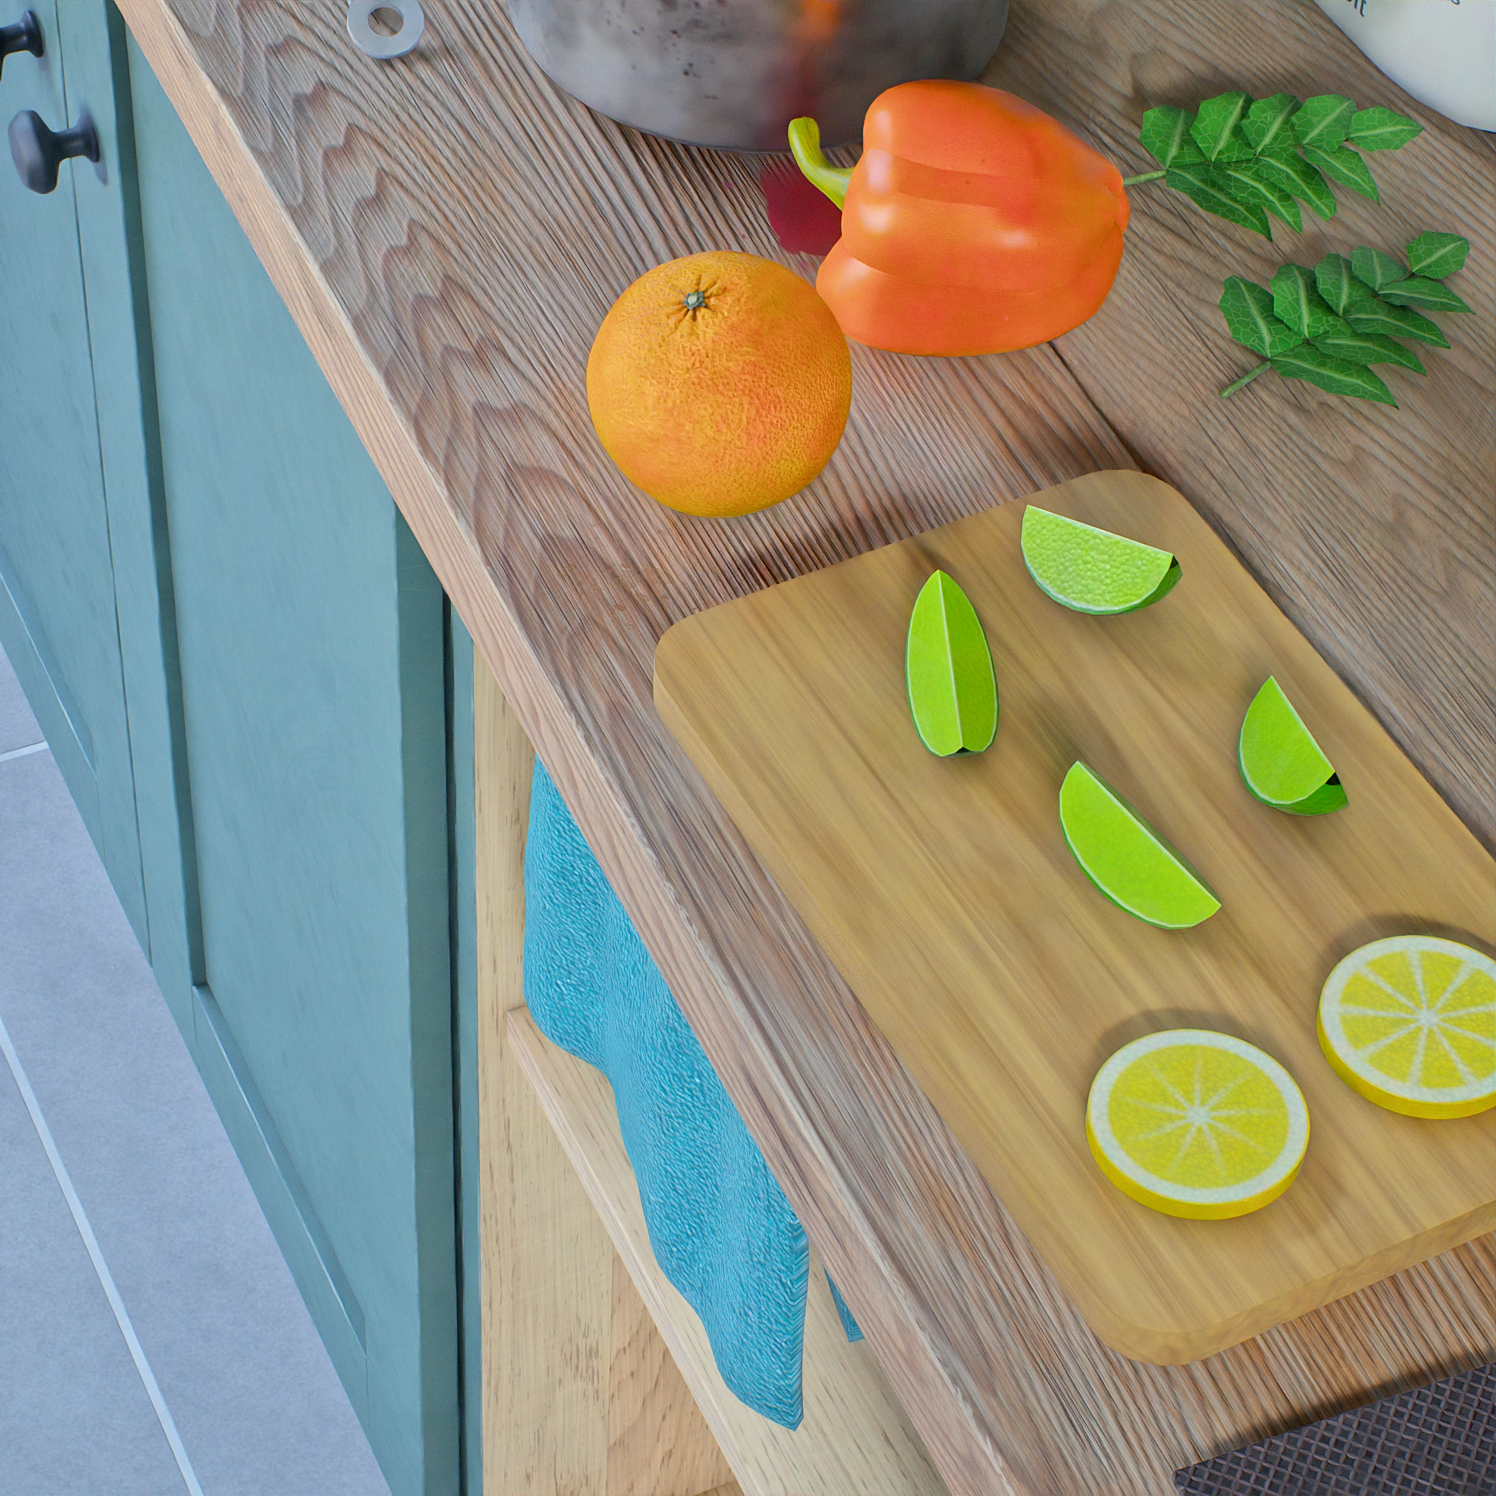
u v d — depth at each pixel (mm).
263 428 1621
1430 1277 1068
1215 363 1296
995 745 1166
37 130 1699
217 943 2013
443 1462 1874
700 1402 1526
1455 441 1277
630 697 1192
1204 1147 1067
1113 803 1120
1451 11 1342
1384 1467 1024
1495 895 1136
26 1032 2250
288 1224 2005
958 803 1151
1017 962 1114
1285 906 1131
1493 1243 1075
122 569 1924
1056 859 1139
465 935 1604
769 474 1204
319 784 1708
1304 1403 1041
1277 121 1357
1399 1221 1062
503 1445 1846
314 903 1782
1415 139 1373
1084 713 1175
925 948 1116
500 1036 1640
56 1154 2197
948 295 1258
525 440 1261
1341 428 1279
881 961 1112
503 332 1293
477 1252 1739
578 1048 1508
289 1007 1895
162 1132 2209
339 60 1379
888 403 1278
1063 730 1171
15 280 2010
